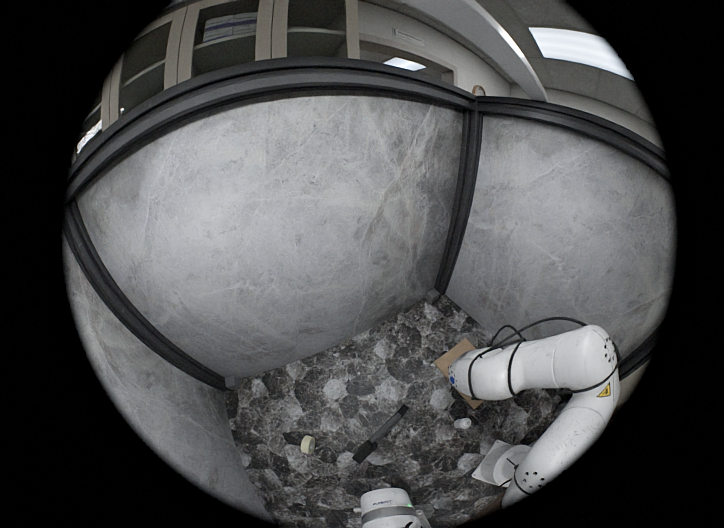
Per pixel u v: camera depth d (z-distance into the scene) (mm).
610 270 140
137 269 132
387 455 215
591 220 178
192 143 140
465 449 190
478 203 443
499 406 270
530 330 349
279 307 335
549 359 111
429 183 392
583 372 57
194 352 250
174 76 188
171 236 166
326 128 231
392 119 273
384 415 320
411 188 371
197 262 206
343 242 345
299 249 302
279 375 408
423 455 203
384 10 556
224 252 229
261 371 404
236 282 260
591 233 182
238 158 187
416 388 383
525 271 356
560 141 195
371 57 1459
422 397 356
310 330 419
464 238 525
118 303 88
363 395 375
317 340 456
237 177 198
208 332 259
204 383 255
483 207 433
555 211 255
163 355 165
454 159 400
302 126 213
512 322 409
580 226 205
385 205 356
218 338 279
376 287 469
